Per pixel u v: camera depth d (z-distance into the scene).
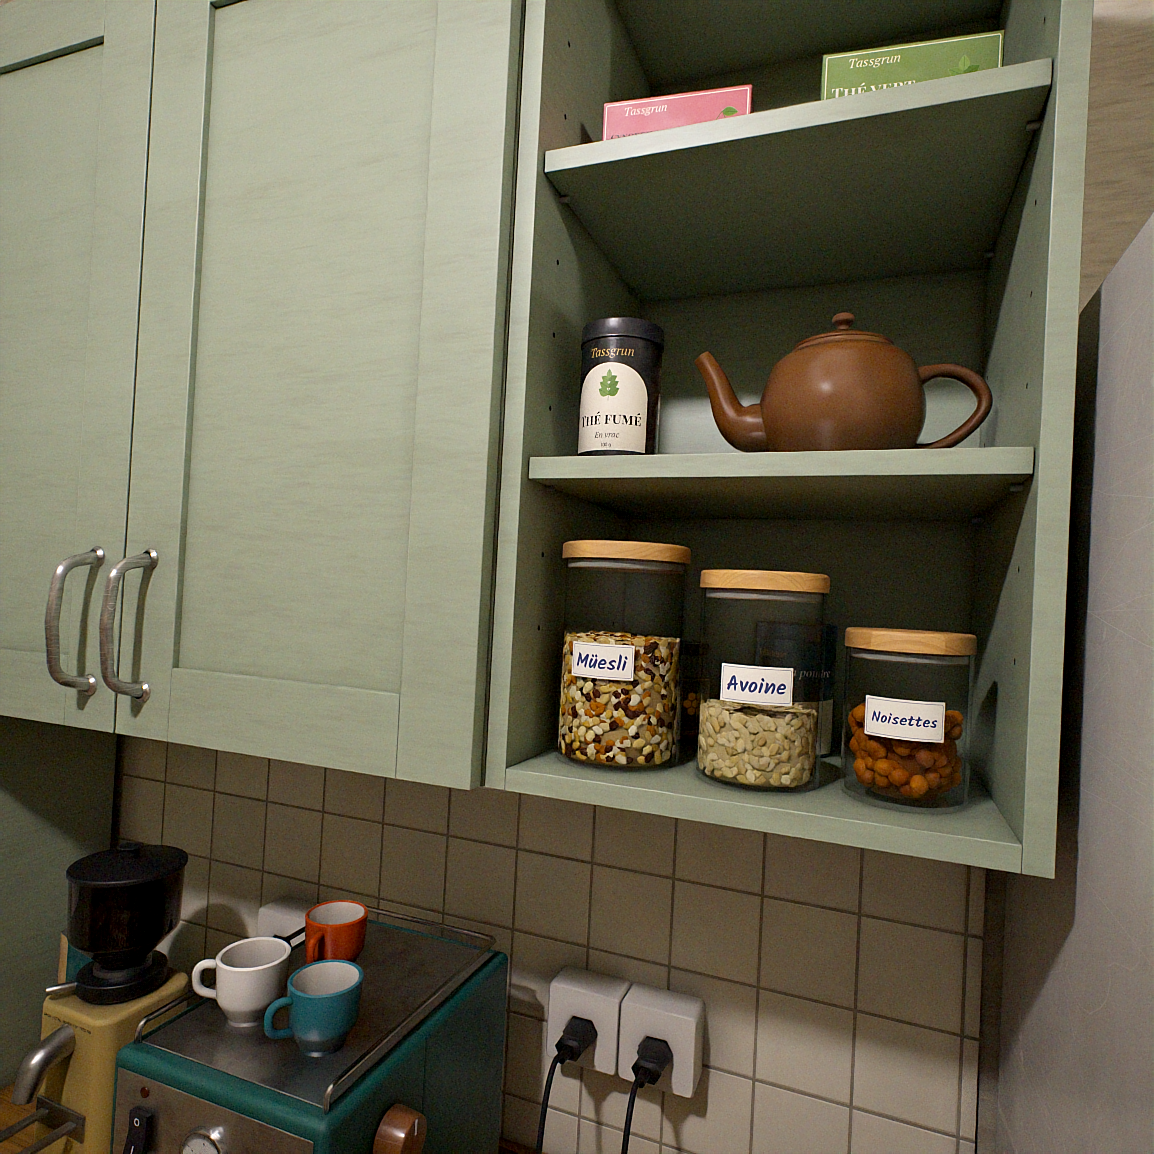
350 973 0.660
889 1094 0.765
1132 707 0.401
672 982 0.849
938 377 0.639
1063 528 0.463
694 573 0.842
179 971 0.928
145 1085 0.601
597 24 0.712
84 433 0.756
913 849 0.488
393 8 0.644
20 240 0.813
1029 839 0.465
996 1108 0.737
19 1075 0.791
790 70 0.821
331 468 0.653
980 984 0.738
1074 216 0.467
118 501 0.736
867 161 0.577
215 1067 0.598
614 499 0.714
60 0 0.789
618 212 0.672
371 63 0.651
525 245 0.605
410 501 0.623
